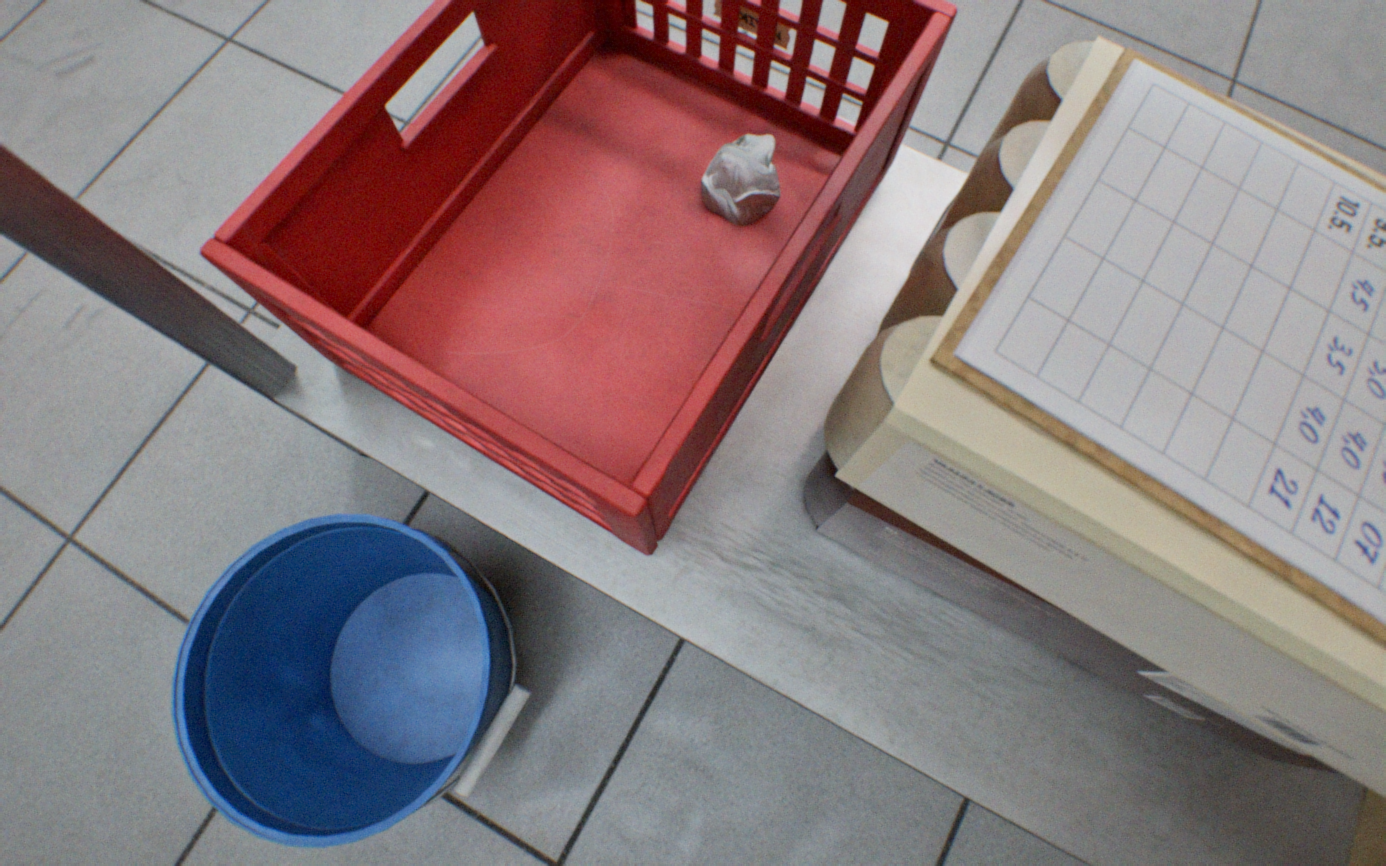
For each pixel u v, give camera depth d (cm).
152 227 82.4
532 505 52.3
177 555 70.3
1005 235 33.0
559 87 62.3
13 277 80.3
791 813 63.2
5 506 71.7
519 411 53.4
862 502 41.0
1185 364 30.4
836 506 44.1
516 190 59.6
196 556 70.2
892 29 49.2
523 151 60.8
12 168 31.1
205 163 85.3
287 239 44.6
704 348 55.0
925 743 47.2
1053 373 30.3
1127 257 32.1
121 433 74.3
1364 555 27.8
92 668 66.7
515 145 61.0
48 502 71.9
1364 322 31.1
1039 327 31.0
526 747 64.9
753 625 49.7
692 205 59.1
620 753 64.7
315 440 74.1
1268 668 29.7
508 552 70.5
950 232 33.2
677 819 63.0
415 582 69.2
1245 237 32.5
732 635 49.5
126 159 85.5
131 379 76.3
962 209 37.9
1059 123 35.1
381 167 48.7
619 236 58.2
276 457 73.5
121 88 89.1
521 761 64.5
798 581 50.6
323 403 54.8
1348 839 45.0
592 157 60.6
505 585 69.5
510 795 63.6
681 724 65.5
